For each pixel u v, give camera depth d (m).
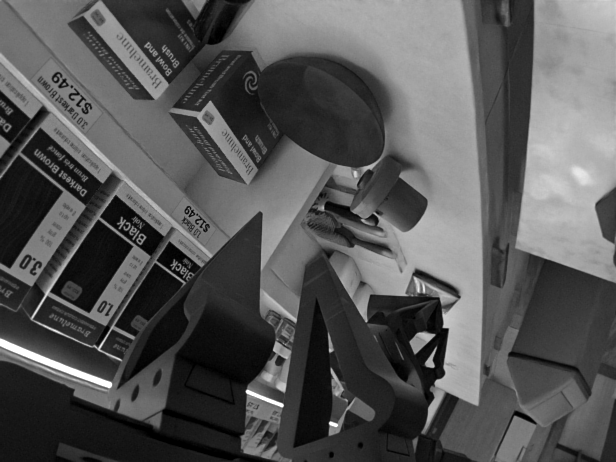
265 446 0.814
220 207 0.622
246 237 0.129
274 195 0.591
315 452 0.126
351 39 0.408
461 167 0.495
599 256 0.682
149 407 0.077
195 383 0.080
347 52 0.429
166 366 0.080
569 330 1.684
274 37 0.468
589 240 0.664
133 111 0.558
